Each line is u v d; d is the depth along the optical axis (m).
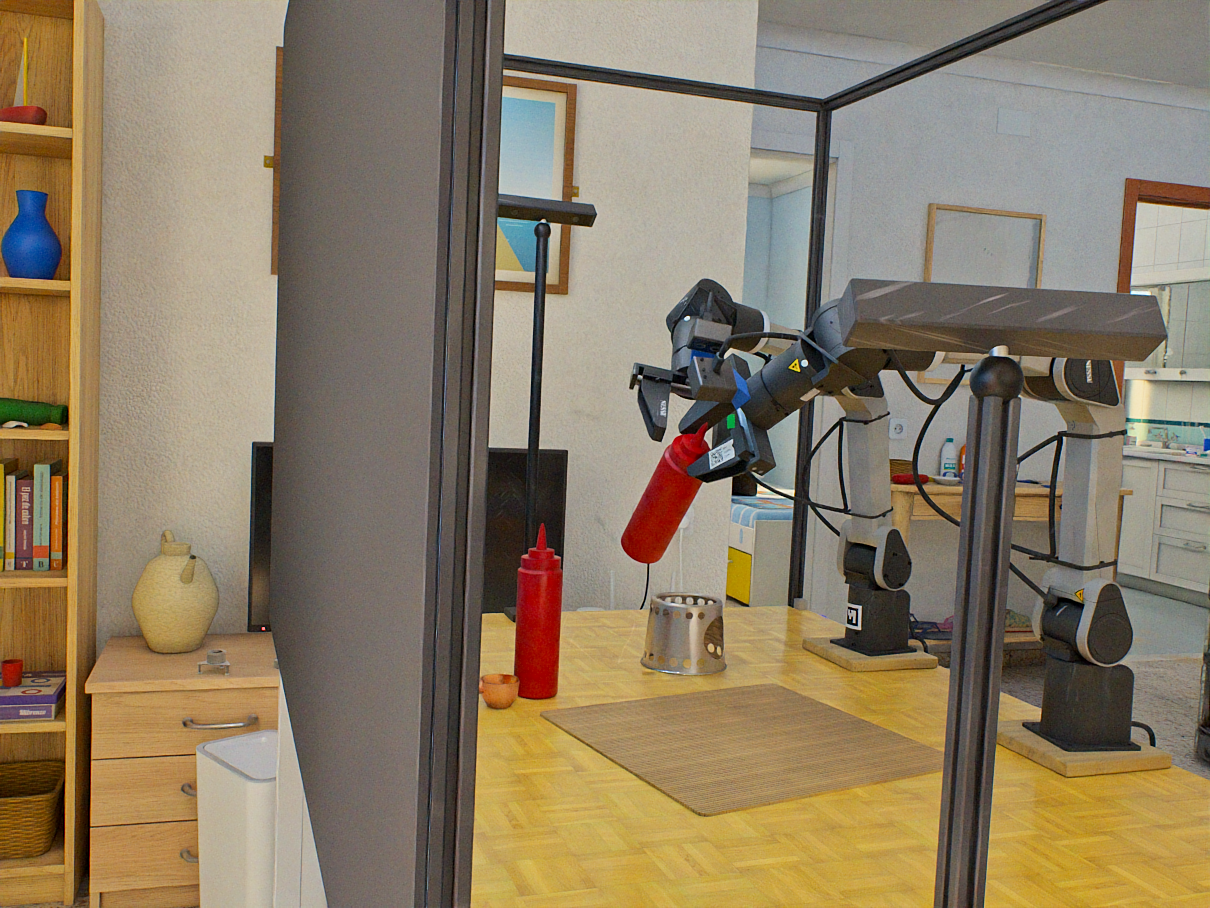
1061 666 1.211
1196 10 3.826
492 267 0.464
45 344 2.492
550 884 0.857
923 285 0.585
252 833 2.021
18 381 2.482
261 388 2.651
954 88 4.479
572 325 2.862
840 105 1.870
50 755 2.567
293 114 1.365
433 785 0.475
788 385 1.140
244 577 2.676
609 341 2.894
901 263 4.476
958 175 4.518
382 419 0.588
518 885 0.852
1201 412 6.970
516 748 1.163
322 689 0.871
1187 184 4.854
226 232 2.599
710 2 2.897
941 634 4.354
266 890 2.037
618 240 2.879
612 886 0.858
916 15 4.008
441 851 0.478
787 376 1.138
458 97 0.454
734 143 2.949
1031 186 4.623
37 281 2.229
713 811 1.009
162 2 2.519
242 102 2.586
